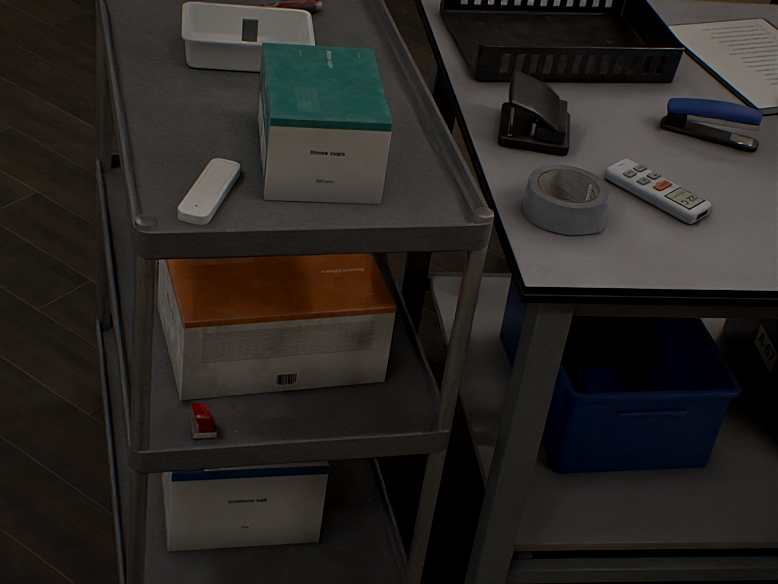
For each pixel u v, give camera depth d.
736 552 2.538
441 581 2.391
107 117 2.330
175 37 2.067
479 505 2.552
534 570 2.150
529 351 1.862
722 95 2.245
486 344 2.571
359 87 1.755
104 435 2.583
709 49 2.372
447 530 2.491
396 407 1.980
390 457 2.627
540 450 2.350
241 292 1.924
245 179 1.770
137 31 2.067
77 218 3.146
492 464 2.037
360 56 1.826
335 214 1.729
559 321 1.836
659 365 2.547
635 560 2.194
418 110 1.977
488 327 2.615
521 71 2.183
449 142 1.879
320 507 2.177
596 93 2.198
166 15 2.123
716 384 2.328
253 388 1.959
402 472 2.598
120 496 2.255
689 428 2.297
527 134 2.029
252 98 1.945
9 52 3.738
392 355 2.075
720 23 2.466
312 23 2.164
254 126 1.883
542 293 1.752
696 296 1.789
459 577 2.403
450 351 1.842
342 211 1.737
